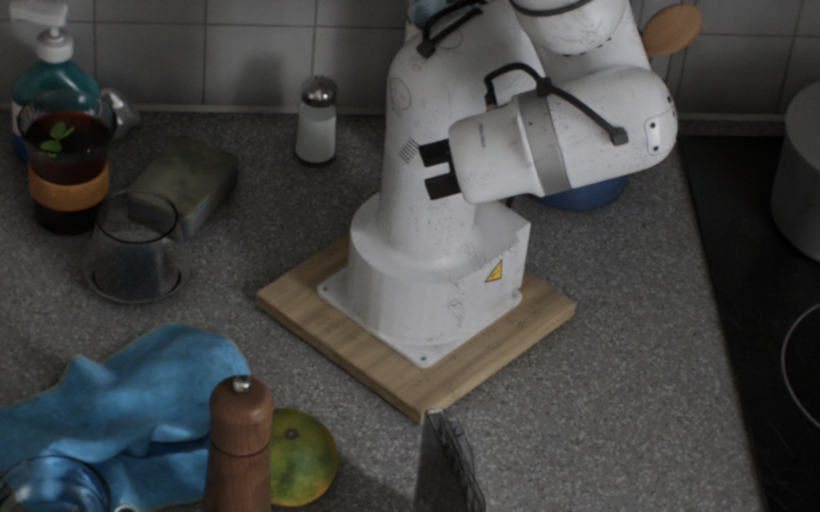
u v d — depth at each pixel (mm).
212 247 2136
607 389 2046
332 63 2250
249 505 1828
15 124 2170
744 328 2107
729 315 2118
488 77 1819
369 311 2036
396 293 2004
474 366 2031
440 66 1884
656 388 2052
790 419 2029
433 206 1964
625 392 2045
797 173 2148
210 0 2191
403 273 1998
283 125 2268
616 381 2054
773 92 2314
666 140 1731
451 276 2000
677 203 2232
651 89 1725
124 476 1902
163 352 2007
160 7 2192
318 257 2115
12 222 2139
